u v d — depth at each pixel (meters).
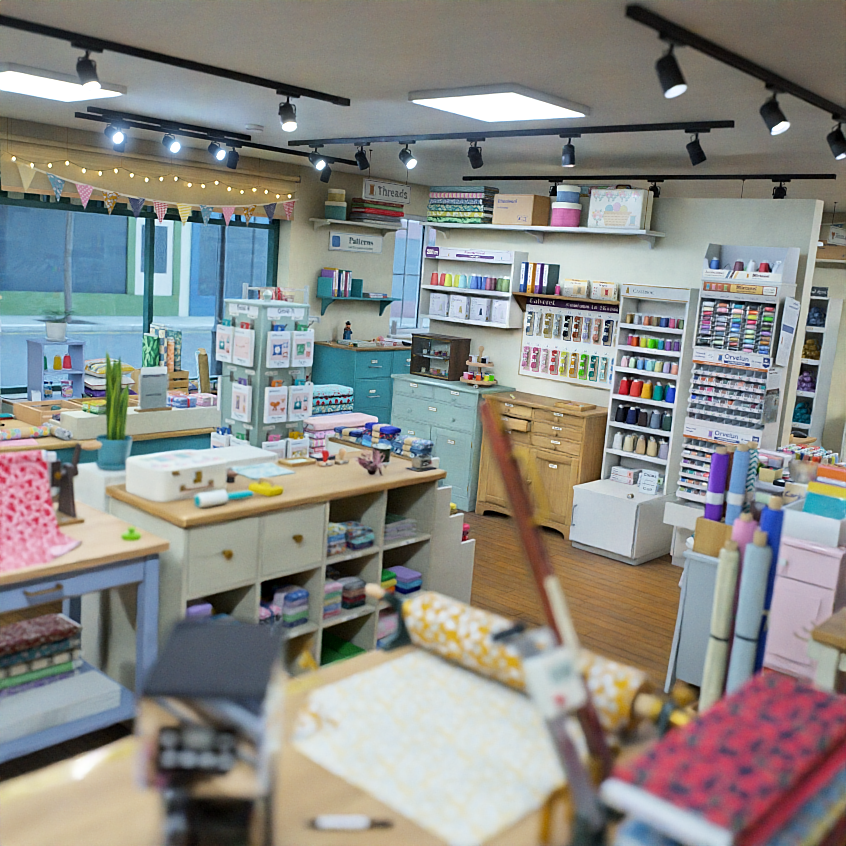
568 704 1.407
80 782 1.504
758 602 2.786
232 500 3.241
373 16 2.971
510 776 1.614
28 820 1.398
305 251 8.492
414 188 9.392
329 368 8.615
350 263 8.925
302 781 1.553
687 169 6.468
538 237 6.518
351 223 8.497
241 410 4.343
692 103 4.039
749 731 1.356
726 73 3.412
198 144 7.176
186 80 4.390
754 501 3.778
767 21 2.702
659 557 5.928
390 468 3.912
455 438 6.704
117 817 1.421
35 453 3.017
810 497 3.806
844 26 2.695
